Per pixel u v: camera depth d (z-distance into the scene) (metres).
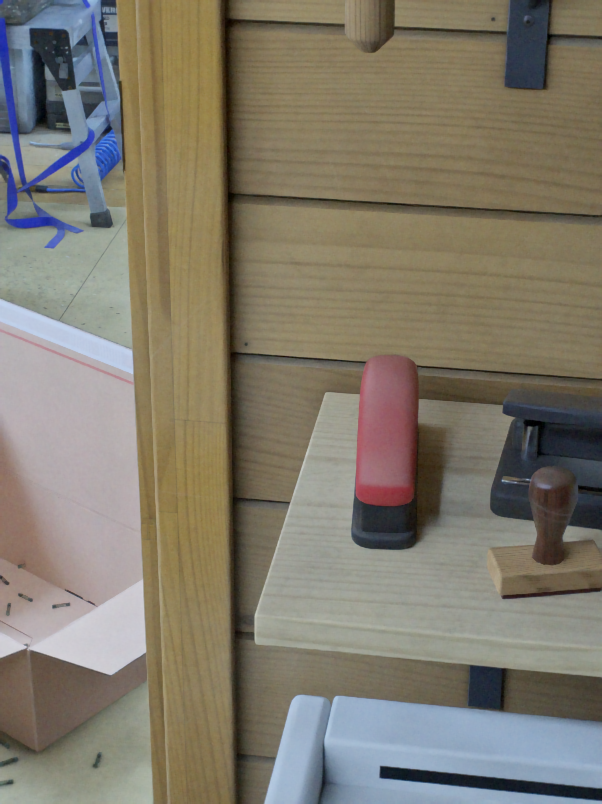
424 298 1.139
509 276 1.123
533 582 0.952
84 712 2.641
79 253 4.271
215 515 1.222
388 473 0.994
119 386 2.664
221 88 1.080
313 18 1.065
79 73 4.338
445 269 1.127
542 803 1.115
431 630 0.933
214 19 1.059
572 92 1.061
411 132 1.089
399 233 1.121
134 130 1.112
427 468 1.087
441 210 1.113
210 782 1.334
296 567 0.987
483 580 0.976
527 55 1.051
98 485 2.788
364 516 1.001
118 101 4.593
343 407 1.159
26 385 2.815
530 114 1.071
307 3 1.061
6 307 2.774
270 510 1.232
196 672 1.288
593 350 1.137
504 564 0.957
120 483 2.750
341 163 1.105
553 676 1.259
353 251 1.132
